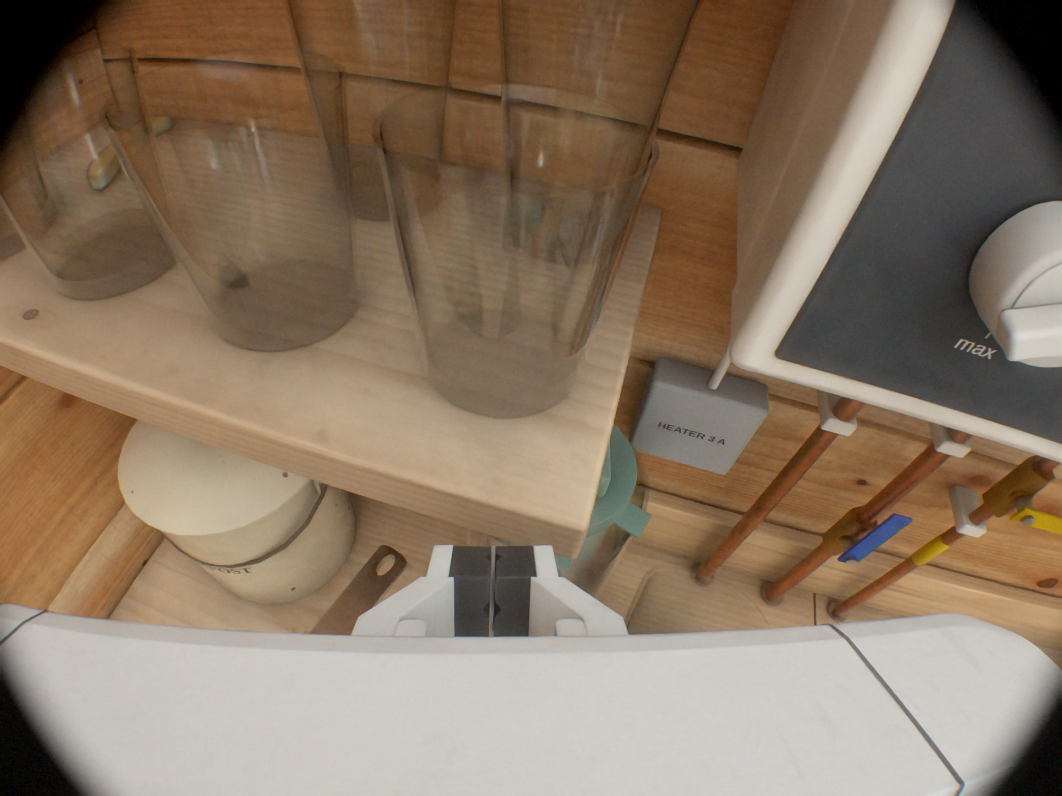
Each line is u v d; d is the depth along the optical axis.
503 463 0.179
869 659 0.078
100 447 0.427
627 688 0.073
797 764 0.060
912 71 0.098
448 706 0.068
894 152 0.110
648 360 0.404
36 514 0.372
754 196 0.198
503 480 0.175
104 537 0.454
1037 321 0.101
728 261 0.325
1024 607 0.473
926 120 0.103
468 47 0.271
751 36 0.232
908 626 0.087
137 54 0.314
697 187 0.296
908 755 0.060
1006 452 0.368
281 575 0.451
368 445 0.179
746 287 0.174
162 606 0.481
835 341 0.152
